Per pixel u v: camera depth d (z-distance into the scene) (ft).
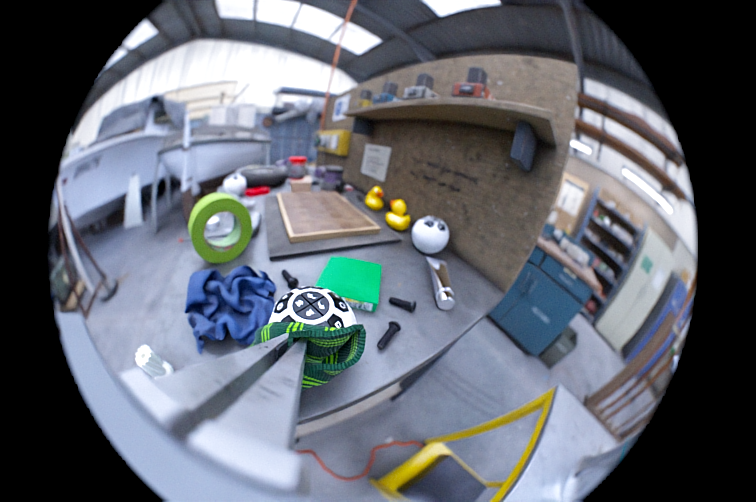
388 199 2.435
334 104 3.562
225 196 0.849
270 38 9.954
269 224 1.447
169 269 3.697
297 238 1.270
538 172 0.900
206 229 1.229
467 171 1.419
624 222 3.370
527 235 1.067
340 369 0.325
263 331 0.446
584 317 5.369
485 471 1.249
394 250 1.534
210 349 0.510
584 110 3.840
